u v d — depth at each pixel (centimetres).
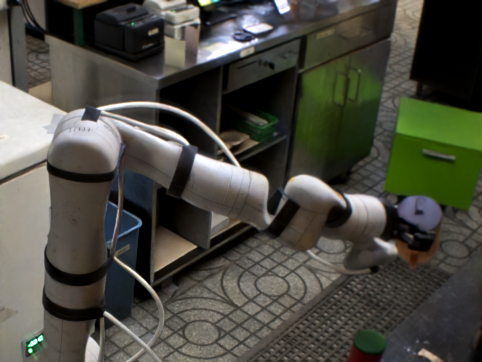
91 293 113.1
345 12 277.4
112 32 236.7
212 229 298.9
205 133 265.9
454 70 399.2
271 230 102.9
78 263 108.8
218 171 101.5
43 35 301.0
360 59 302.0
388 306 282.3
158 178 105.1
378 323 274.6
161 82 227.3
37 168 211.8
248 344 268.7
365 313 278.5
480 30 376.0
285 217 102.4
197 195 102.2
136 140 103.8
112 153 98.6
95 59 244.2
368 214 110.2
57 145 97.9
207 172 101.3
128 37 232.4
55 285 112.6
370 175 357.6
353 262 115.5
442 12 388.8
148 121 239.5
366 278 295.9
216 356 264.6
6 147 207.1
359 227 109.4
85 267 109.4
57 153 98.0
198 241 294.7
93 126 99.1
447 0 383.1
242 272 300.8
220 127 299.9
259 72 260.2
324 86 292.3
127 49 235.3
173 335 273.6
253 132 288.8
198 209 286.6
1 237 214.9
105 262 111.9
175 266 285.5
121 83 241.3
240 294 290.3
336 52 286.8
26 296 233.8
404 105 335.6
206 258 308.4
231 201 101.7
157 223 303.5
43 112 223.2
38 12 294.1
